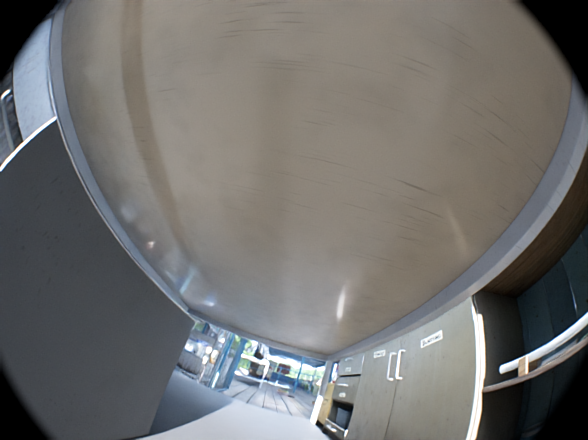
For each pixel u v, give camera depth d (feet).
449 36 0.277
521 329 1.119
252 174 0.938
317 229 1.085
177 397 1.617
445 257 0.944
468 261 0.903
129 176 1.233
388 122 0.594
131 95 0.714
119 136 0.952
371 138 0.659
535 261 0.990
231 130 0.789
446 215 0.766
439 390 1.296
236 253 1.521
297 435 1.670
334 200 0.916
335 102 0.604
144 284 0.662
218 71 0.597
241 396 6.917
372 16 0.337
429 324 2.123
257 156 0.857
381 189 0.799
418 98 0.491
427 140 0.582
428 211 0.790
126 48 0.489
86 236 0.370
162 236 1.765
